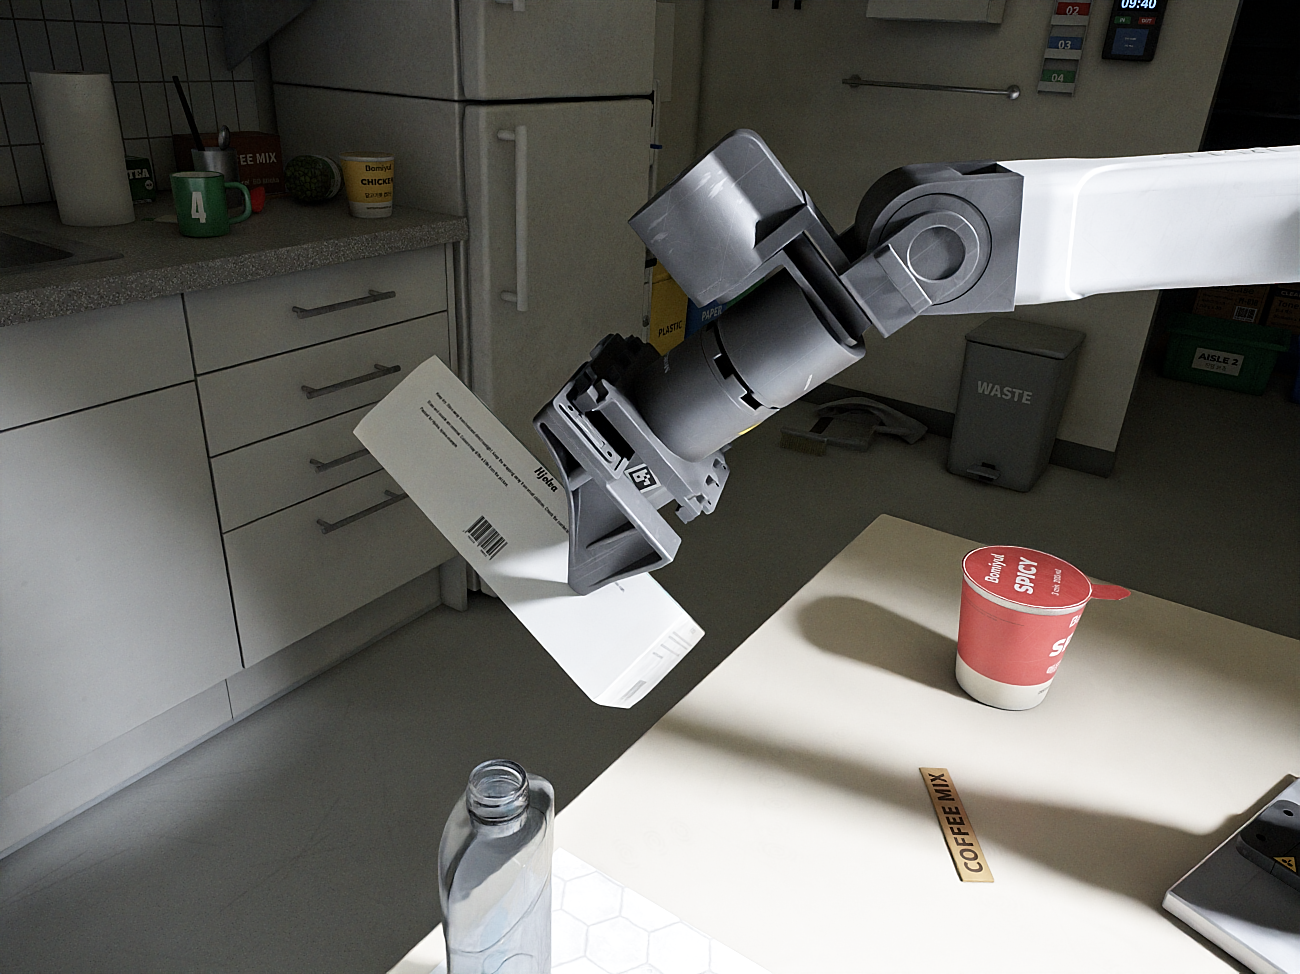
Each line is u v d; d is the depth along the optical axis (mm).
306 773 1686
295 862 1507
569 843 630
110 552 1430
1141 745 745
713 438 484
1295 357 4114
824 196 3250
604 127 2007
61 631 1401
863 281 415
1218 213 403
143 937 1373
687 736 731
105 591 1440
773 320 444
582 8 1852
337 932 1395
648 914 581
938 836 650
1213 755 738
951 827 655
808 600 918
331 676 1938
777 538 2562
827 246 426
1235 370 3847
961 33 2844
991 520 2718
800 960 557
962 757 723
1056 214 402
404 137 1841
